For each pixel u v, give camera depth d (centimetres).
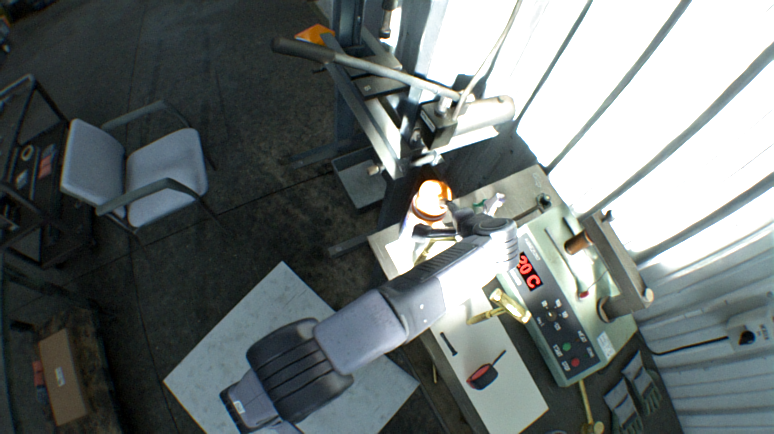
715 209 56.7
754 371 47.3
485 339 78.6
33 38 225.5
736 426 51.0
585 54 78.3
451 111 87.6
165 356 127.9
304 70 234.1
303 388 22.6
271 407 26.7
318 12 266.3
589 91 83.0
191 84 212.2
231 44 240.5
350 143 198.7
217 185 177.5
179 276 148.8
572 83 87.4
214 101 207.1
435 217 69.2
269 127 203.1
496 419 68.9
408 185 136.6
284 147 197.5
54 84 192.6
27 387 88.5
